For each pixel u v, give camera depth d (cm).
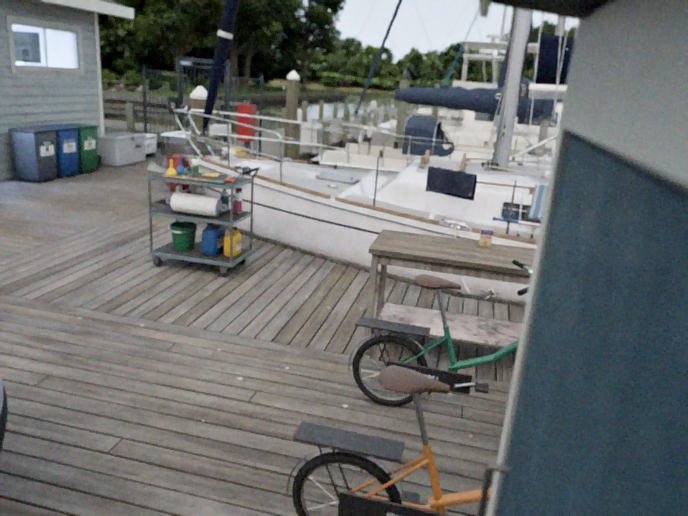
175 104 1266.8
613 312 65.6
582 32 109.5
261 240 715.0
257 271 602.6
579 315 82.9
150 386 372.1
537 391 109.8
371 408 366.7
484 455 328.5
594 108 87.3
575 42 116.7
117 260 603.3
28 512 261.9
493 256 414.8
